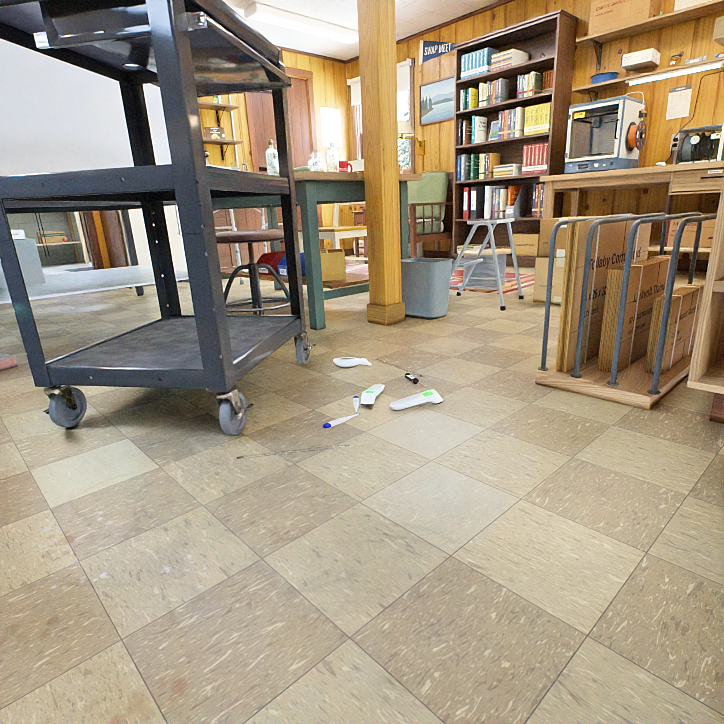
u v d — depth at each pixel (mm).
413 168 5447
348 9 4329
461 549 823
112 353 1409
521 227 4655
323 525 903
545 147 4059
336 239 3304
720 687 572
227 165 5064
